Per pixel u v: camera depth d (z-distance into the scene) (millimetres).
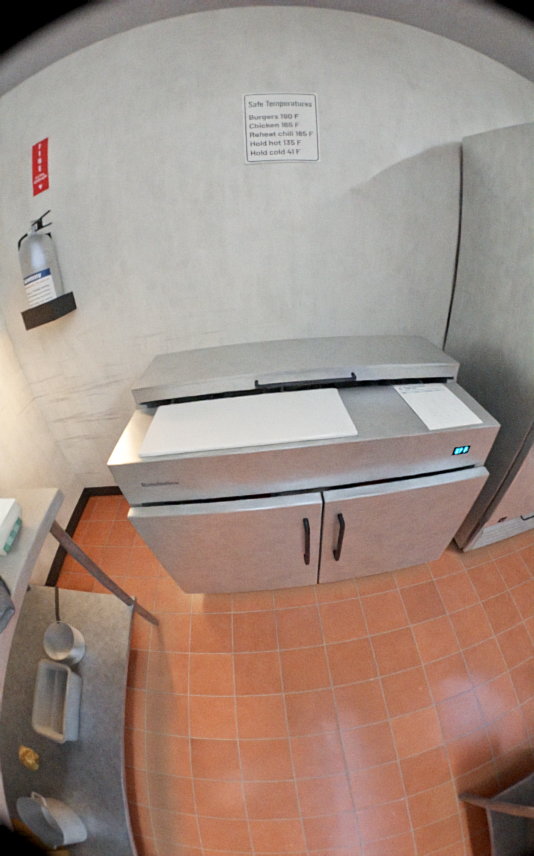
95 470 1632
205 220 927
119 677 705
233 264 1060
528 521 1237
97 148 605
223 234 975
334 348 1065
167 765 580
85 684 647
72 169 630
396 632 1073
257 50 412
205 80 501
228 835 325
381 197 921
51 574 1186
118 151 647
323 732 747
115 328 1139
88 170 661
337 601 1225
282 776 591
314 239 1029
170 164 746
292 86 569
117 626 870
